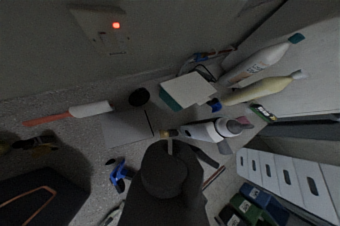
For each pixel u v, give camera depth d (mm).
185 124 332
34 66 173
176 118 356
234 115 437
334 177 632
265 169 974
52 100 256
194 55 335
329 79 307
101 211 219
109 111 305
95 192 228
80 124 272
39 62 170
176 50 304
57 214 155
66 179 218
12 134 229
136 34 199
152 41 232
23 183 164
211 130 187
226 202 1078
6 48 136
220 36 336
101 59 218
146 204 55
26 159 220
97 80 277
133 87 359
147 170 74
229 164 1257
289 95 404
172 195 58
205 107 411
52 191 153
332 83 307
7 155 215
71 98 283
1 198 133
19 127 237
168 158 93
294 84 373
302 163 774
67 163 235
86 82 265
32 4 112
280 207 976
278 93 428
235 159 1307
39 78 198
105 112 301
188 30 249
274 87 268
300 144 1194
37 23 127
